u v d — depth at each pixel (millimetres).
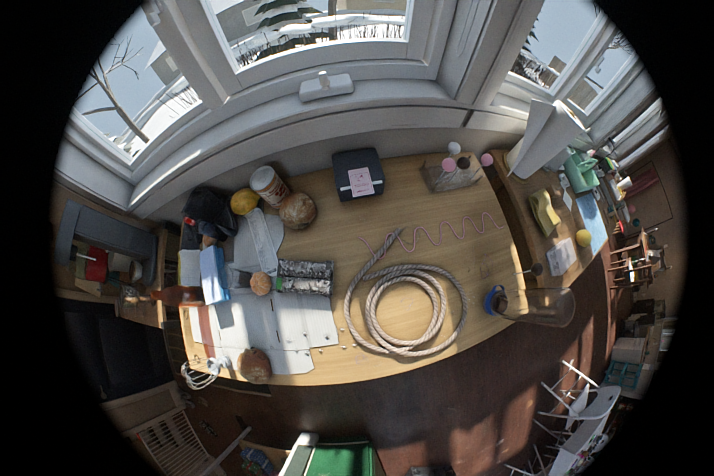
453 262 407
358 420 793
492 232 432
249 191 397
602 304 905
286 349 335
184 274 361
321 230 429
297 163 433
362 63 283
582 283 1043
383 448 684
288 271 366
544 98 339
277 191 389
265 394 817
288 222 391
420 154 507
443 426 744
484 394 818
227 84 231
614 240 1209
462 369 913
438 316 368
